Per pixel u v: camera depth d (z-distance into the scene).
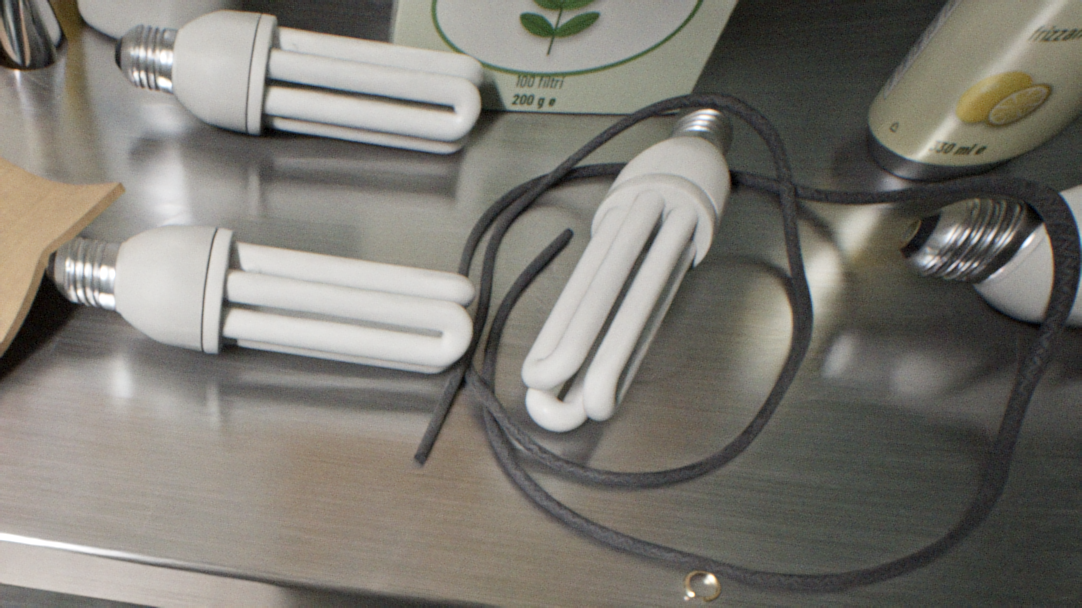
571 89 0.472
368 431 0.388
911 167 0.445
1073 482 0.373
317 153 0.471
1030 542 0.361
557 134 0.476
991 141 0.429
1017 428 0.376
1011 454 0.373
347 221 0.448
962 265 0.392
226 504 0.371
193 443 0.385
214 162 0.468
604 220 0.403
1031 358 0.378
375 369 0.404
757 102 0.483
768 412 0.385
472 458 0.381
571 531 0.364
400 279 0.376
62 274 0.383
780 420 0.390
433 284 0.376
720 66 0.497
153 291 0.372
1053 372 0.398
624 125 0.437
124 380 0.401
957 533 0.357
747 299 0.422
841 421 0.389
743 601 0.349
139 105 0.488
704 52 0.455
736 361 0.405
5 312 0.396
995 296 0.396
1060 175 0.448
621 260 0.375
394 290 0.379
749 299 0.422
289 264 0.377
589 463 0.380
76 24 0.520
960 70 0.418
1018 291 0.389
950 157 0.435
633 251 0.378
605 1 0.439
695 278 0.428
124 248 0.382
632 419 0.390
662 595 0.351
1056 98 0.418
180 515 0.368
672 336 0.412
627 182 0.396
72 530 0.365
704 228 0.393
